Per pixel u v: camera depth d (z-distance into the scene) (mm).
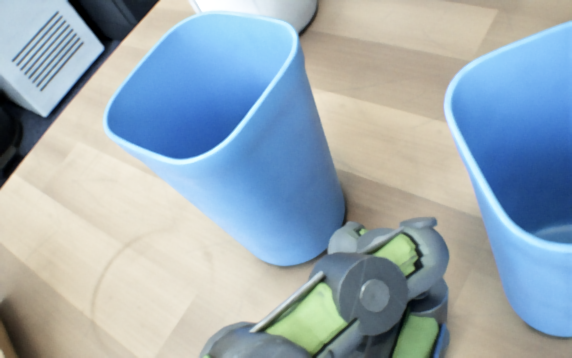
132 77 198
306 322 119
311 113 194
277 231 210
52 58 1663
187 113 223
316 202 216
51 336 272
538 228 211
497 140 168
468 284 215
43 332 276
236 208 190
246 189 181
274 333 118
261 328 120
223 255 264
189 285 261
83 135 359
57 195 334
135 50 394
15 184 357
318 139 203
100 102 373
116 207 308
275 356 110
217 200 185
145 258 280
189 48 213
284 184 193
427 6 313
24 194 347
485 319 204
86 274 288
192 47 213
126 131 197
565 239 207
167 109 215
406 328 135
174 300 259
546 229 211
